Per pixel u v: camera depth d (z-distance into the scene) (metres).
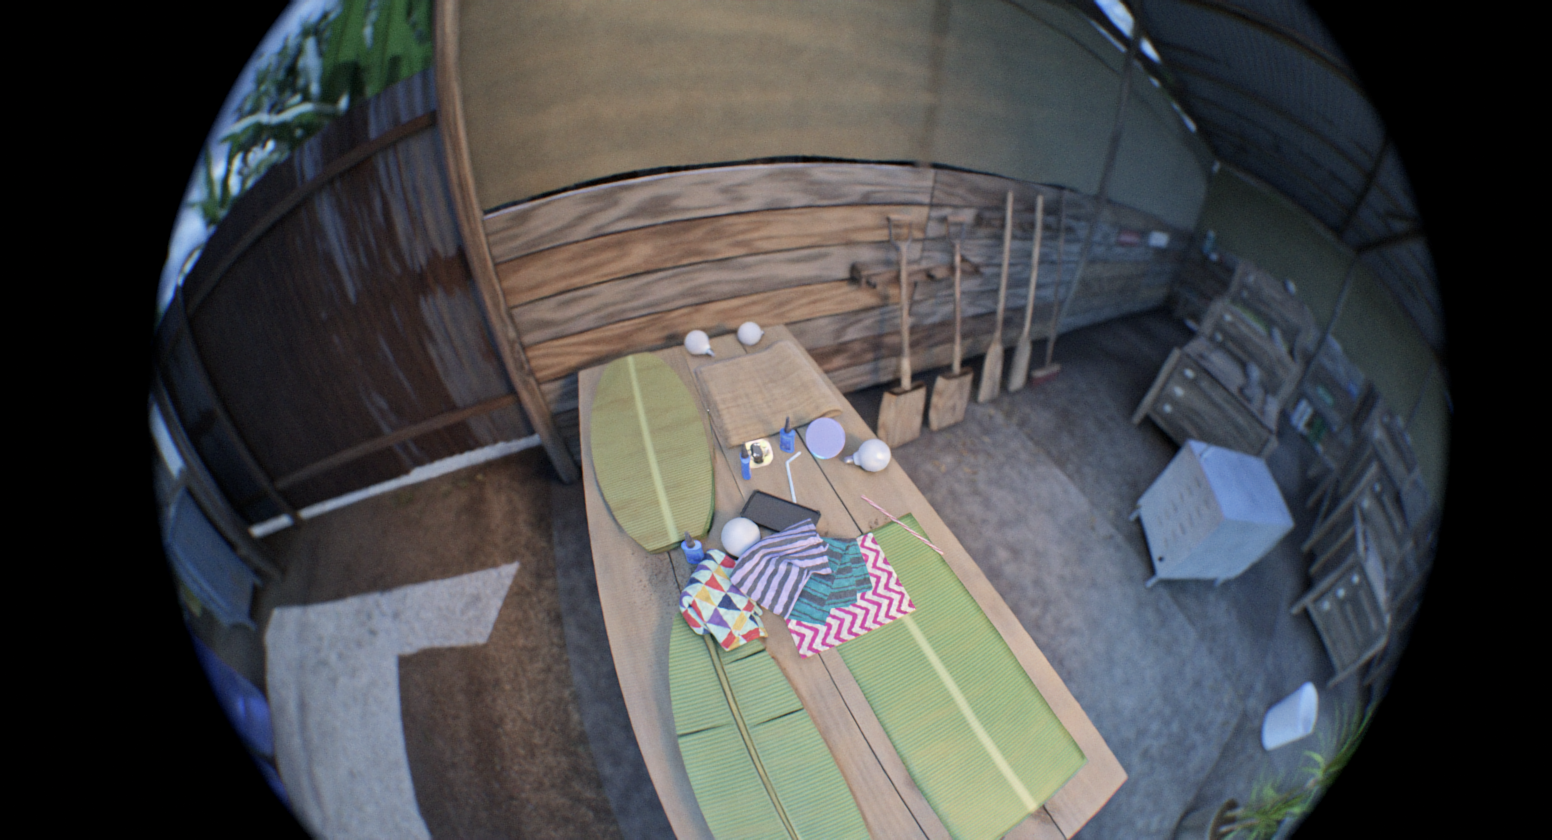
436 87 0.562
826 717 0.553
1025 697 0.552
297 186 0.477
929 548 0.813
